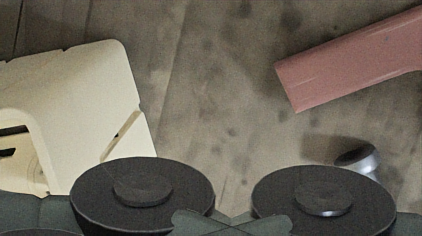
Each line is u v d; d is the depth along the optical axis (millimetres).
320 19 315
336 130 327
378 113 322
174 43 329
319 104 325
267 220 107
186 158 343
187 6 324
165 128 341
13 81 303
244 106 332
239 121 334
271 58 323
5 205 111
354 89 312
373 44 304
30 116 254
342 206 111
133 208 110
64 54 325
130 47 334
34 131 255
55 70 301
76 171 275
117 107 316
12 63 334
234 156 339
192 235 106
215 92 332
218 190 345
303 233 107
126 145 318
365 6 310
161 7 326
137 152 326
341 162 322
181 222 107
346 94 315
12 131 356
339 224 108
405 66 305
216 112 335
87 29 335
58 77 288
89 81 297
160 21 328
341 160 324
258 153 336
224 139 338
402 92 317
